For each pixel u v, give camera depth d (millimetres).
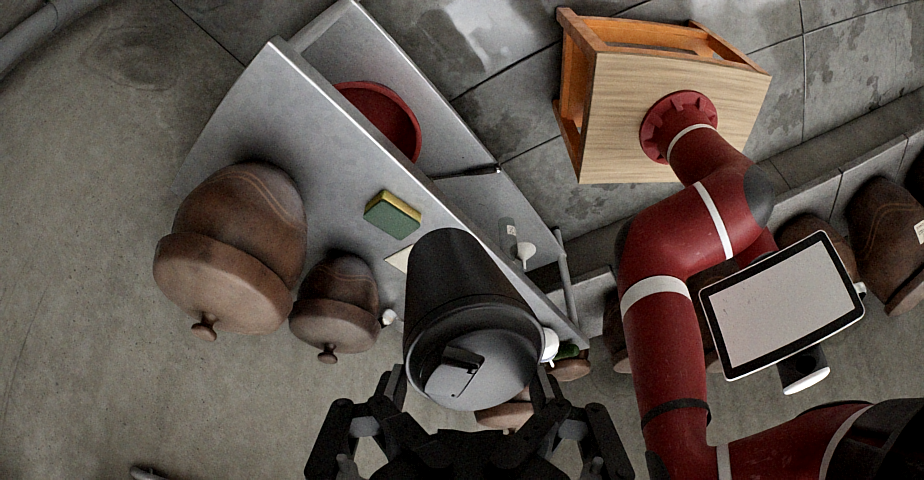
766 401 1211
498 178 1146
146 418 429
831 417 158
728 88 598
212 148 520
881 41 561
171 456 438
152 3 602
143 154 576
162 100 638
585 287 1500
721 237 431
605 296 1568
